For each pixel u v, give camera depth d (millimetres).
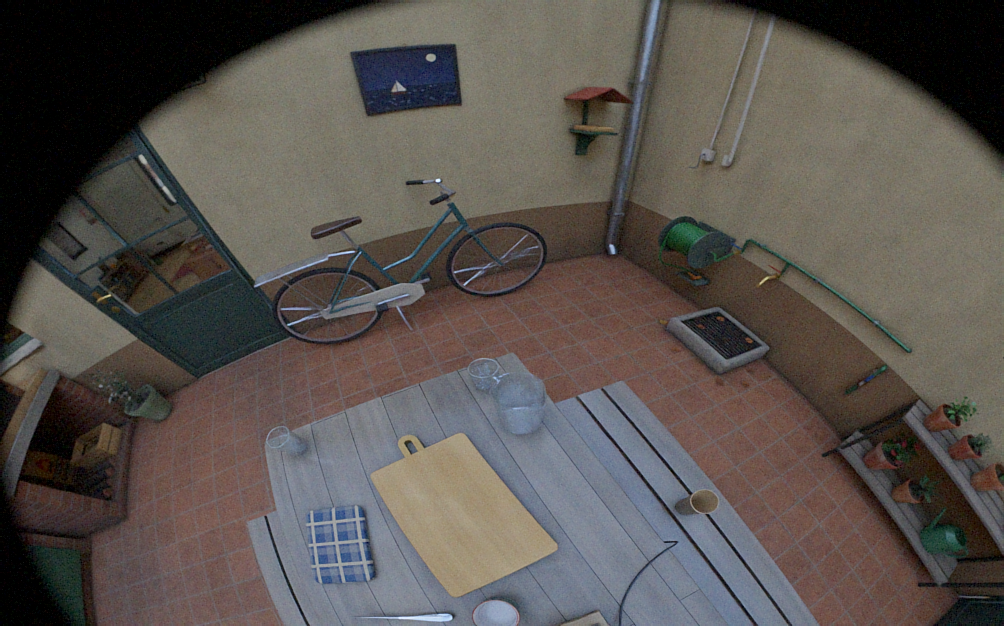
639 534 676
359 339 1961
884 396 1293
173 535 1139
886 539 1272
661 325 2091
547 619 565
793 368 1789
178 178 704
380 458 756
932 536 1047
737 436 1639
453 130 1164
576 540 667
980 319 711
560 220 2102
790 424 1691
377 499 698
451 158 1333
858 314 1228
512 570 609
